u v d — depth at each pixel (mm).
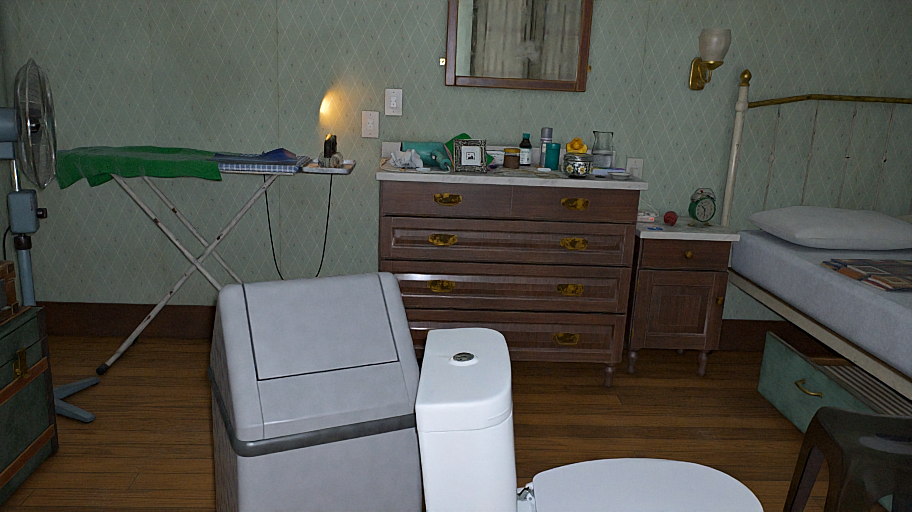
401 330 1372
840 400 2335
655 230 2944
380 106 3113
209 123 3093
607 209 2758
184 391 2780
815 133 3242
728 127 3214
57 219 3163
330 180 3182
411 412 1319
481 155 2761
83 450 2326
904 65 3185
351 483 1301
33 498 2061
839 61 3166
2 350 1979
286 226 3224
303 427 1231
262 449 1201
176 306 3286
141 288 3261
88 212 3162
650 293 3003
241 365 1231
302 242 3246
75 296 3255
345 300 1359
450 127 3151
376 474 1319
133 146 2906
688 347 3074
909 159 3295
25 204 2380
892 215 3359
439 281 2794
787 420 2770
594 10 3058
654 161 3236
